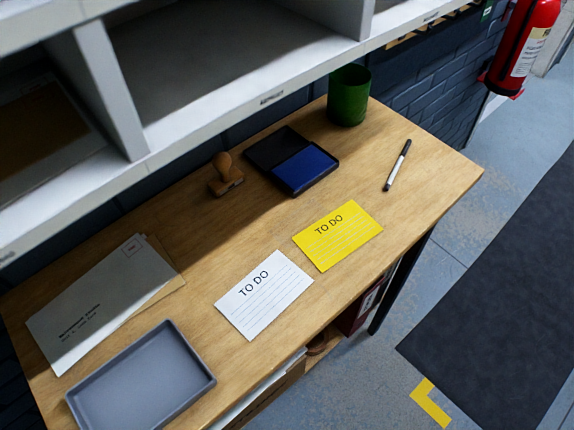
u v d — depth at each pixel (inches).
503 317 56.21
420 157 27.29
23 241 9.80
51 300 20.68
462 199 70.57
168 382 18.11
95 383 17.95
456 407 48.87
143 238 23.15
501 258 62.53
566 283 59.22
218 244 23.14
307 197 25.20
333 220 23.97
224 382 18.29
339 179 26.09
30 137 11.80
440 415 48.33
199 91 13.19
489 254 63.07
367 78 27.80
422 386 50.82
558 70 97.99
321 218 24.19
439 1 17.70
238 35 15.55
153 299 20.81
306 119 29.84
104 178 10.82
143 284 21.27
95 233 24.45
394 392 50.52
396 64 36.73
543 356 52.23
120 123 9.93
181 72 13.97
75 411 16.58
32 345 19.21
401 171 26.48
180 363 18.70
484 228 66.55
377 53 33.19
